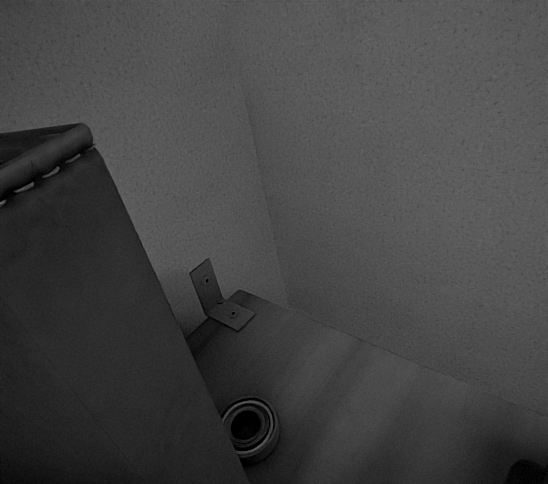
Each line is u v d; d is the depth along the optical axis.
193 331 0.249
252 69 0.226
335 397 0.191
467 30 0.150
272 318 0.245
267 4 0.197
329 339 0.222
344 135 0.211
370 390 0.190
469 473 0.152
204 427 0.061
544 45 0.138
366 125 0.199
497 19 0.142
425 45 0.162
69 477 0.054
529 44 0.141
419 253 0.222
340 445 0.171
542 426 0.162
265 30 0.206
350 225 0.244
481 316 0.219
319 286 0.299
